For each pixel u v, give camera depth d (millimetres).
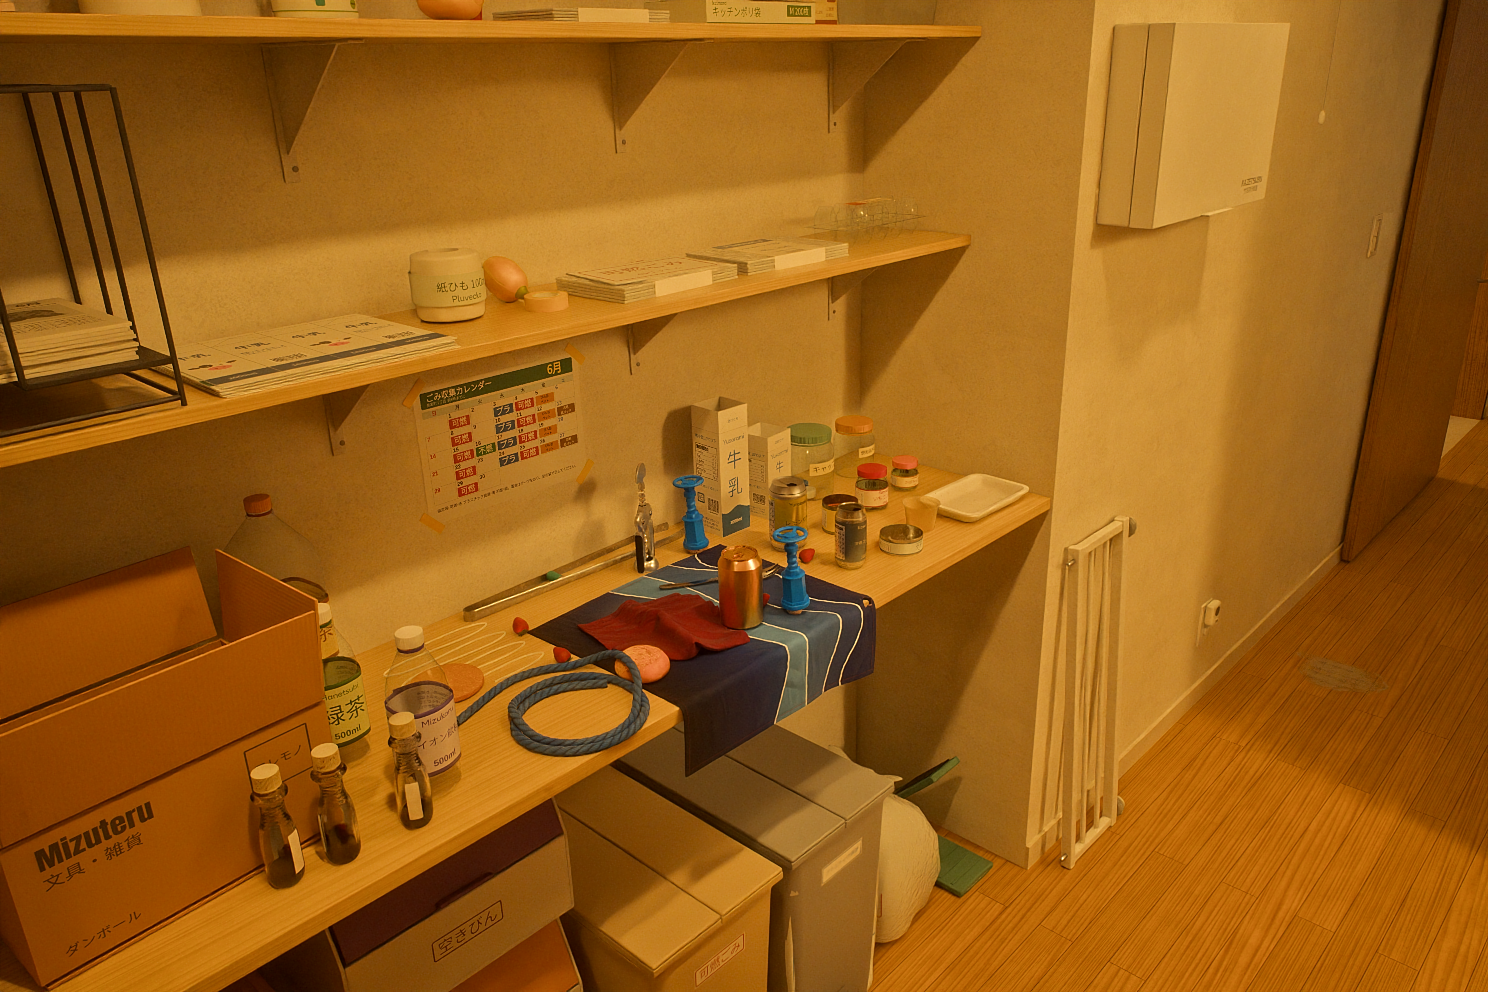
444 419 1634
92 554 1324
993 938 2260
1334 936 2248
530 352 1721
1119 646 2423
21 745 950
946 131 2062
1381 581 3731
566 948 1642
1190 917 2304
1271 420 2994
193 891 1126
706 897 1702
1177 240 2269
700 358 1999
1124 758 2740
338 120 1418
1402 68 3102
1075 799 2393
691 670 1551
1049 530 2157
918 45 2051
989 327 2119
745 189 1983
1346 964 2180
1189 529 2725
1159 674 2812
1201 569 2860
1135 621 2602
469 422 1668
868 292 2291
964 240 2072
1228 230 2456
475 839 1255
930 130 2084
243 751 1133
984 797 2472
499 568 1775
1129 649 2616
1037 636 2248
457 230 1579
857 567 1847
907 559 1881
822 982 1975
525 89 1606
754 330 2088
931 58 2040
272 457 1457
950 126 2053
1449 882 2387
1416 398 4002
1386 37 2936
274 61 1333
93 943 1058
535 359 1731
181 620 1296
